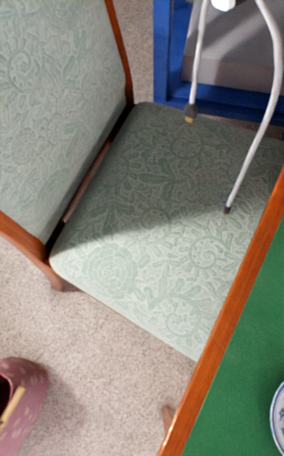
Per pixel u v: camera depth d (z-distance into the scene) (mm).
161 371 1154
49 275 947
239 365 487
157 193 752
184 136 791
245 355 490
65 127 645
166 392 1138
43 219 695
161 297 713
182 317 707
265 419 470
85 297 1216
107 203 759
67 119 642
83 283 758
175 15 1249
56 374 1156
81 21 591
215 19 1101
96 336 1184
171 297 710
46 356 1170
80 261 745
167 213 741
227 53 1069
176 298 709
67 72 602
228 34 1087
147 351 1170
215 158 773
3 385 1146
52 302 1213
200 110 1169
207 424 469
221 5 259
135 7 1519
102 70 679
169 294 711
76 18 580
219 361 490
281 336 496
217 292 705
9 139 549
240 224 735
